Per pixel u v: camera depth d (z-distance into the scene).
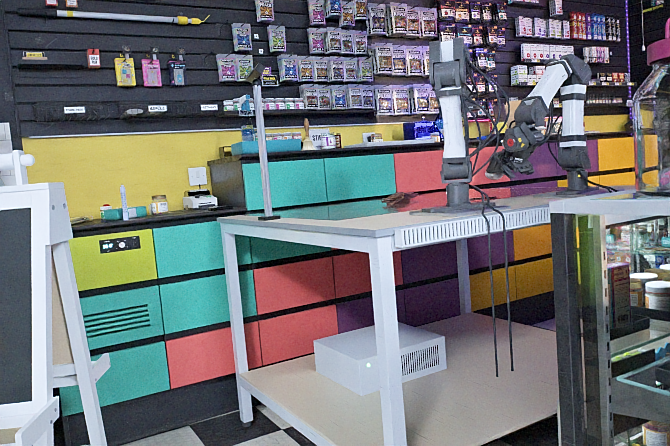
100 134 2.574
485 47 3.673
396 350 1.370
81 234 2.156
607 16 4.242
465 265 2.922
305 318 2.594
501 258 3.193
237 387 2.353
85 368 1.569
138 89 2.646
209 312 2.370
